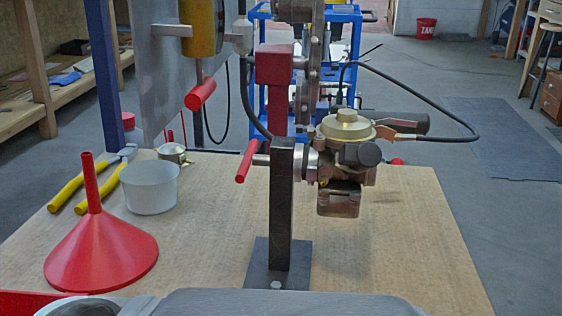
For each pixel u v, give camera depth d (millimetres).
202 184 718
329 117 466
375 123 494
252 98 2551
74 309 300
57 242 578
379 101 3772
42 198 2290
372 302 57
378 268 544
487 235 2084
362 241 592
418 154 2851
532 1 4828
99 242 509
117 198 675
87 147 2838
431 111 3570
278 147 464
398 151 2886
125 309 154
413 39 6099
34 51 2716
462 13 6136
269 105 1176
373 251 573
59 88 3122
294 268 530
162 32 352
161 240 585
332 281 522
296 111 1308
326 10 2678
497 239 2059
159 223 619
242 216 638
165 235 595
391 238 599
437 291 512
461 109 3606
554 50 4641
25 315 388
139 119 3285
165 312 51
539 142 3042
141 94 343
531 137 3118
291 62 1131
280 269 523
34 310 384
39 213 636
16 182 2428
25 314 387
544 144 3015
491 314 483
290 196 484
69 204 658
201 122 1393
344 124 447
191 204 664
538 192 2451
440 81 4325
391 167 786
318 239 593
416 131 703
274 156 467
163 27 350
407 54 5312
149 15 348
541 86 4226
